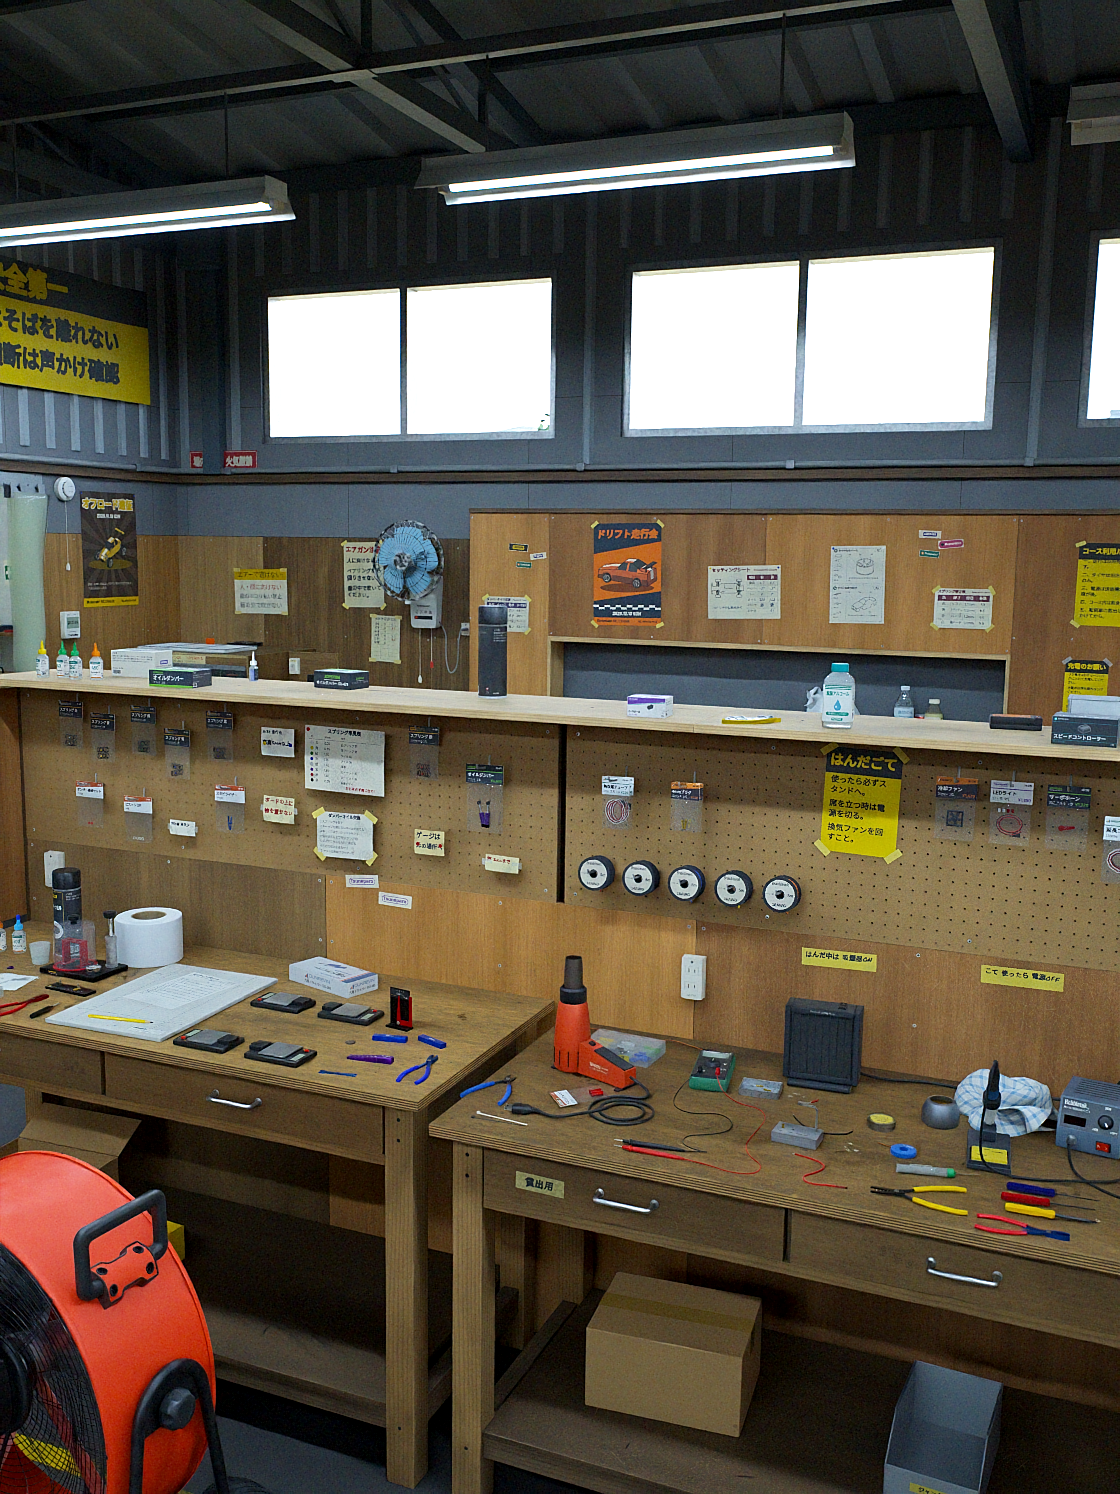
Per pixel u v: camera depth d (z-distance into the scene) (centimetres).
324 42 397.0
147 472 645.5
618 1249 305.3
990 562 512.1
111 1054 278.8
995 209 509.1
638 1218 236.3
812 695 551.2
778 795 277.1
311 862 324.0
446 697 309.3
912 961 270.8
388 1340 260.9
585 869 290.4
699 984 286.7
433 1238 324.4
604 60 499.0
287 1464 270.0
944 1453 250.9
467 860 307.4
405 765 310.4
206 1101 270.6
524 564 586.4
